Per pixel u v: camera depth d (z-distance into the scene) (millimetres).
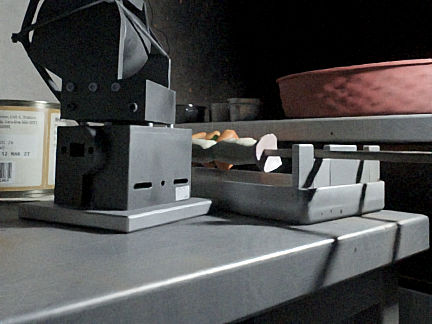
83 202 363
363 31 1540
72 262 236
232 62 1090
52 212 347
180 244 282
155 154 368
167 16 957
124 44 378
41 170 506
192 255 255
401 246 379
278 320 297
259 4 1166
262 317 286
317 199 362
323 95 560
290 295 273
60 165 374
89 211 331
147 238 299
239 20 1111
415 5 1428
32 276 210
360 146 712
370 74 514
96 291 191
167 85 432
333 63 1403
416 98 489
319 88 563
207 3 1038
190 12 1002
